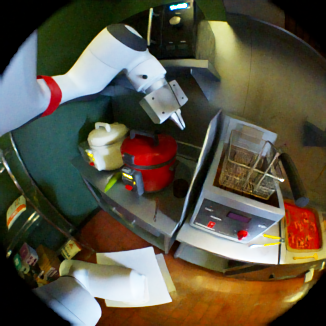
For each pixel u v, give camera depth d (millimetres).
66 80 109
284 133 483
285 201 552
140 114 954
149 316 358
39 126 464
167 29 216
